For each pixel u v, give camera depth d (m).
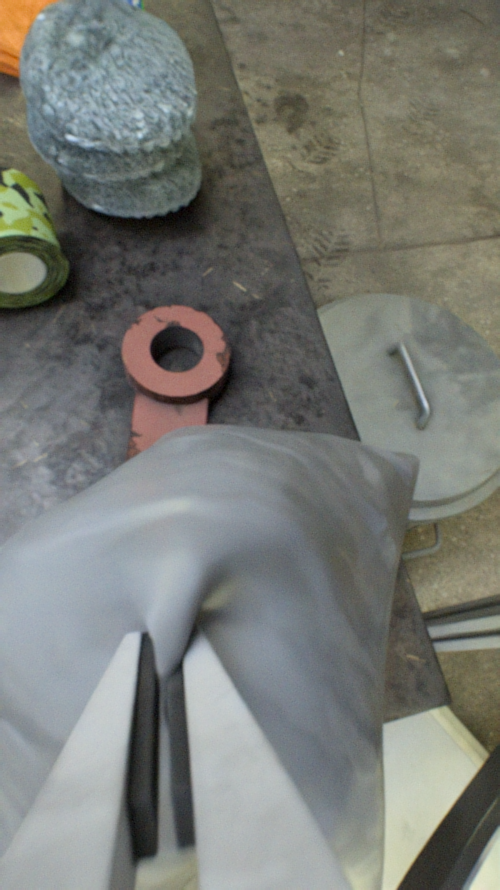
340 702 0.100
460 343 0.793
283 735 0.088
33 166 0.357
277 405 0.306
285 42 1.816
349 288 1.431
